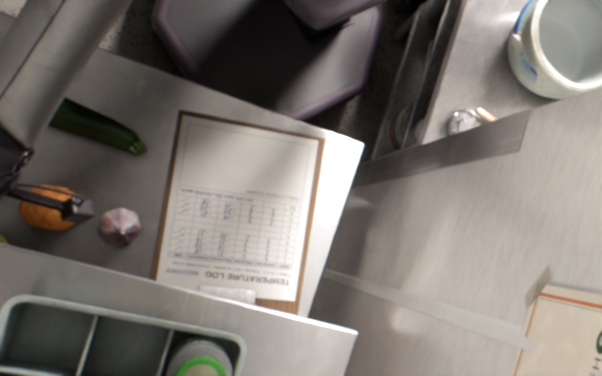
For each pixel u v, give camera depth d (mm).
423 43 1984
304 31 1876
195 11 1765
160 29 1736
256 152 1235
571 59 1505
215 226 1207
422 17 1982
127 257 1152
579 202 651
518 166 803
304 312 1277
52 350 759
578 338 575
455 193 965
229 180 1216
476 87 1418
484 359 722
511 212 779
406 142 1662
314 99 1895
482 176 894
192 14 1762
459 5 1719
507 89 1449
